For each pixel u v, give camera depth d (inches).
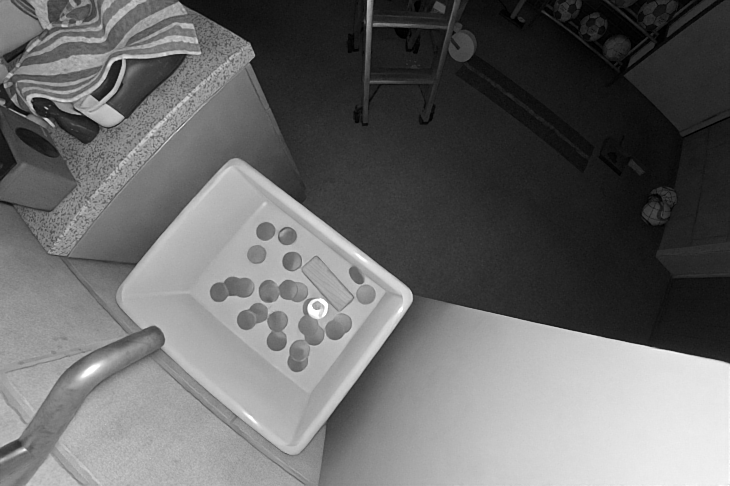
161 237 16.89
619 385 5.03
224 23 58.78
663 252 54.48
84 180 14.83
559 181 57.33
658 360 4.54
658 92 62.00
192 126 18.33
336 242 17.80
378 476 10.63
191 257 21.06
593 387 5.59
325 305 24.50
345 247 17.68
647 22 45.93
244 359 20.96
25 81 11.24
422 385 13.16
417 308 22.90
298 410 19.67
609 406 4.93
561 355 7.11
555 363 7.12
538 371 7.49
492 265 52.50
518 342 9.18
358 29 50.28
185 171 20.66
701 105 55.15
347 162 54.11
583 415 5.35
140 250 21.60
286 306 24.63
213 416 14.81
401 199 53.53
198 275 24.03
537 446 5.83
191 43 15.81
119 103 14.25
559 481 4.75
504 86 60.75
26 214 14.12
